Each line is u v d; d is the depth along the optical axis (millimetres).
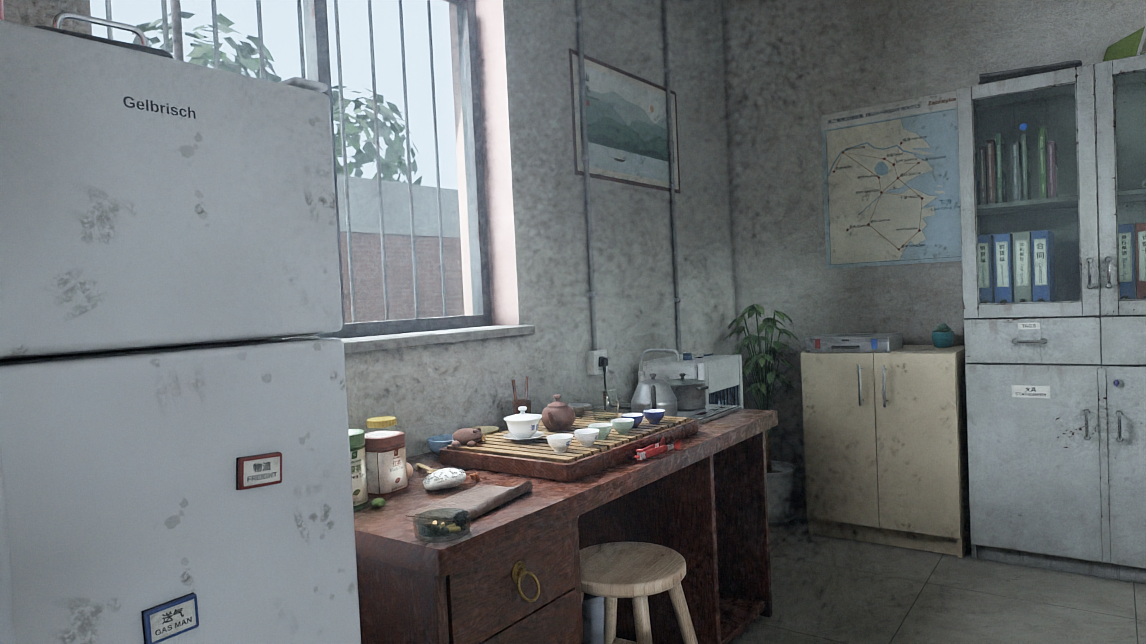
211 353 982
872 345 2991
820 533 3203
